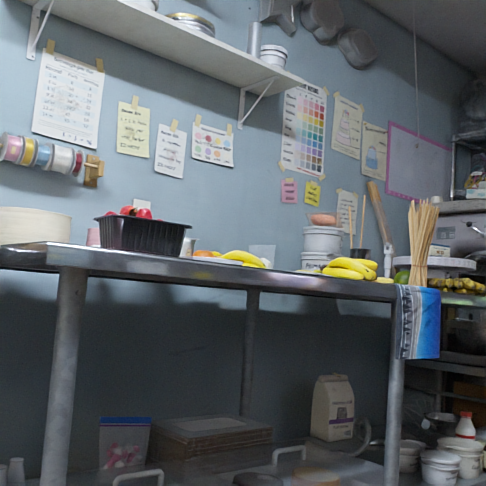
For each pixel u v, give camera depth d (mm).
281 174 2399
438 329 1590
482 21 2919
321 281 1275
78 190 1789
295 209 2451
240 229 2239
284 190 2406
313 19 2484
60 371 914
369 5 2848
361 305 2746
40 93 1709
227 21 2217
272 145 2367
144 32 1824
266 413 2310
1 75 1636
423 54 3180
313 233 2258
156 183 1983
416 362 2730
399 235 2976
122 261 943
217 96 2176
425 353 1542
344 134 2686
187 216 2069
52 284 1726
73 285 925
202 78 2129
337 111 2653
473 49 3239
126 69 1913
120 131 1890
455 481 1764
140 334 1927
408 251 3029
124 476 1241
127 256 949
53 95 1736
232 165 2201
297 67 2481
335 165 2638
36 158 1601
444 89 3325
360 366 2730
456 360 2614
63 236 1406
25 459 1658
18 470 1414
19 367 1653
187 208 2070
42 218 1354
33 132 1696
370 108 2832
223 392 2163
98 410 1817
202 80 2129
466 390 3095
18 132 1666
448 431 2730
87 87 1815
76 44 1794
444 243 2801
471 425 2035
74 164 1673
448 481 1747
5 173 1639
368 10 2841
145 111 1958
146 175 1957
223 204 2184
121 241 1073
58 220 1388
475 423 3034
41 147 1623
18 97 1668
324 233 2239
